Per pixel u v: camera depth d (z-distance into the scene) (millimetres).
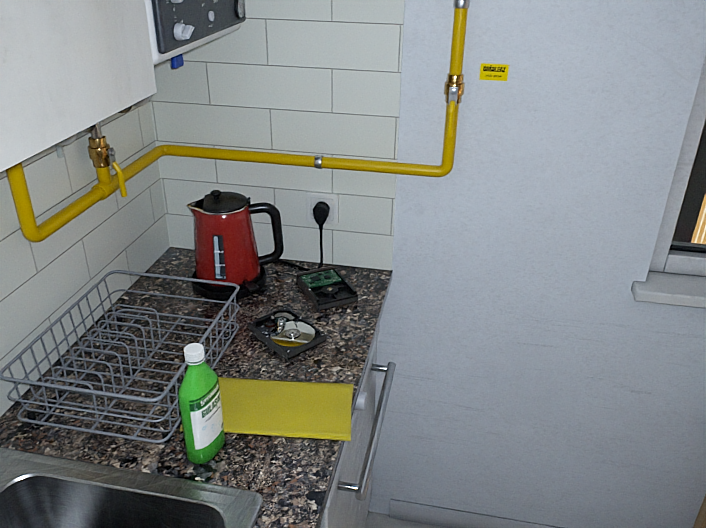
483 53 1362
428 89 1420
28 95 668
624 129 1376
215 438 1060
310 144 1528
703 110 1378
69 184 1280
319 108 1482
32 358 1223
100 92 794
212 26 1153
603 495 1862
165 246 1721
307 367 1288
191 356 976
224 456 1074
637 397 1684
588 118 1381
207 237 1461
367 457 1364
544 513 1941
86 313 1386
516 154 1448
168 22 992
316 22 1393
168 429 1129
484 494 1954
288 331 1367
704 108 1376
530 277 1584
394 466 1975
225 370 1277
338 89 1452
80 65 749
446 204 1538
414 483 1991
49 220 1176
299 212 1619
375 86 1432
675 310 1548
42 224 1160
